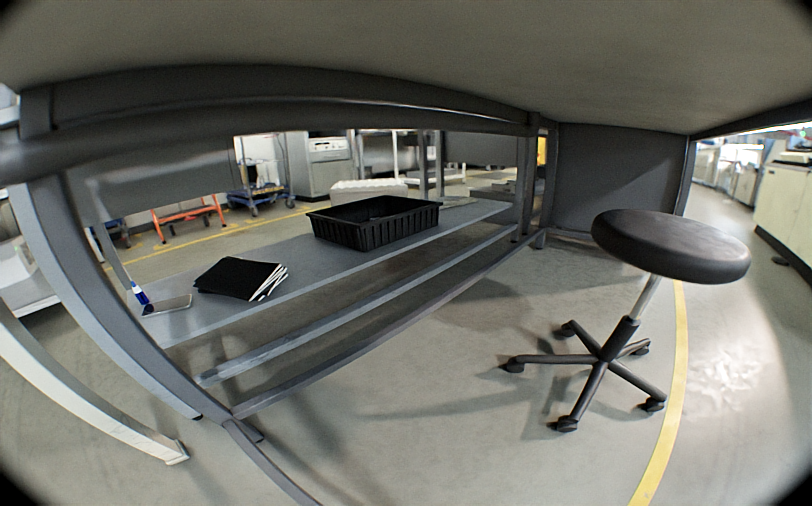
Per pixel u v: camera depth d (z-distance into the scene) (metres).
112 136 0.167
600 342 0.752
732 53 0.095
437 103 0.539
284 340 0.660
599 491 0.256
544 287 1.126
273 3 0.122
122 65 0.144
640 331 0.765
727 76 0.148
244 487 0.301
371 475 0.381
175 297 0.603
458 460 0.417
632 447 0.349
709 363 0.524
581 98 0.523
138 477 0.224
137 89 0.181
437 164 1.938
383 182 2.444
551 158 1.258
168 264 1.429
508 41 0.229
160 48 0.143
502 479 0.350
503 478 0.352
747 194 2.867
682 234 0.359
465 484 0.348
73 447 0.205
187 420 0.461
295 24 0.170
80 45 0.072
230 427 0.359
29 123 0.099
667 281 1.058
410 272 1.317
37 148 0.109
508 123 0.729
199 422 0.465
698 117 0.423
